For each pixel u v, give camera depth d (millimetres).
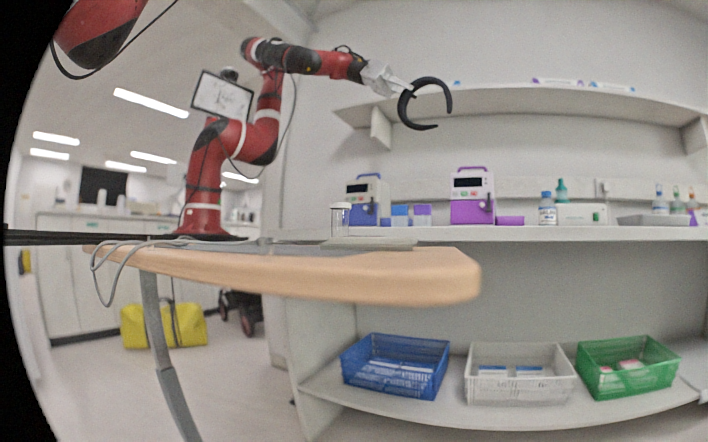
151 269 148
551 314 1014
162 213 4795
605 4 895
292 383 763
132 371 689
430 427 947
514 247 1065
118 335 933
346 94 1295
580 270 987
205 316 1974
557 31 997
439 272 131
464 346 1107
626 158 928
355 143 1267
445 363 923
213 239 600
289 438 754
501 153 1083
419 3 1202
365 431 895
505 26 1071
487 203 824
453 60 1143
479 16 1107
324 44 1368
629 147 921
